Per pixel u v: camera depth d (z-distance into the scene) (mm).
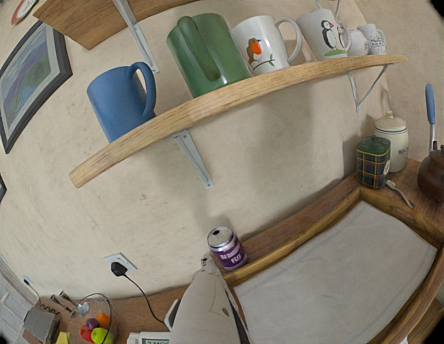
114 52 241
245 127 340
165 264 419
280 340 141
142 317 342
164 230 382
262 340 153
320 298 179
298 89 333
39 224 308
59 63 200
